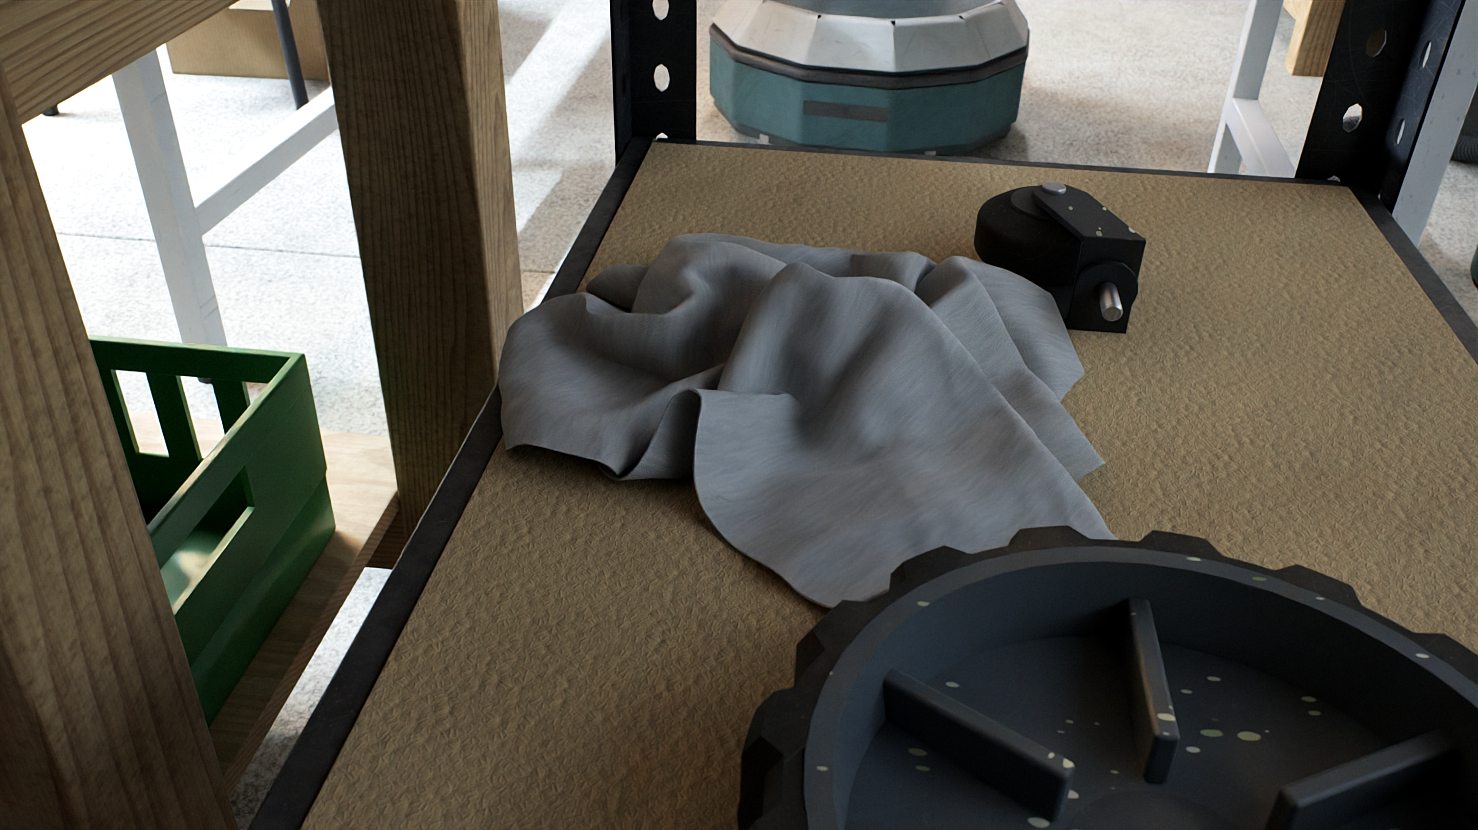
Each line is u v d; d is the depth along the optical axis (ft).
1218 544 1.286
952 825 0.905
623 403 1.458
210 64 8.045
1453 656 0.952
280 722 3.485
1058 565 1.034
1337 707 0.999
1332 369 1.587
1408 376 1.576
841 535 1.238
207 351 2.721
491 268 2.746
